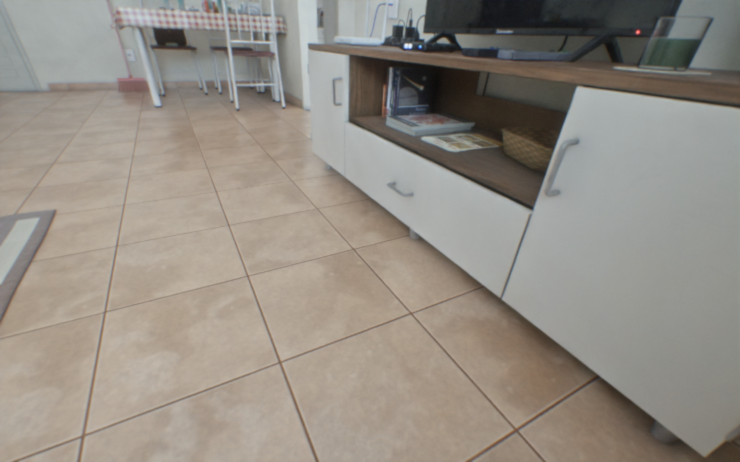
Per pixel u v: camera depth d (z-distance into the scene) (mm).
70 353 687
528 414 611
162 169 1608
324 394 630
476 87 1205
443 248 908
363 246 1083
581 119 520
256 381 648
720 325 430
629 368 543
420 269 986
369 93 1258
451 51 912
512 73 612
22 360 668
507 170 808
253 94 3682
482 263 788
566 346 638
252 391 630
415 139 1027
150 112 2691
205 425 572
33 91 3315
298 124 2527
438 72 1352
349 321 794
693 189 422
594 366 597
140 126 2295
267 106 3106
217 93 3647
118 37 3300
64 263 945
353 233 1152
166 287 874
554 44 984
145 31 3478
